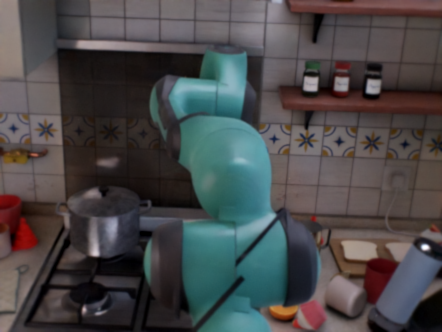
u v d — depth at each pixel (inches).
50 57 72.07
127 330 59.32
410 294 56.66
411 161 75.79
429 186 76.96
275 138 75.09
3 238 68.69
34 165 77.29
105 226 66.93
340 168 76.37
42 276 67.53
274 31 70.24
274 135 74.95
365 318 61.56
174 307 29.35
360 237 76.80
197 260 28.92
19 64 59.38
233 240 29.29
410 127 74.14
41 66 72.51
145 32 70.68
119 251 68.70
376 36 70.16
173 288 28.93
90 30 70.87
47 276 66.78
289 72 71.98
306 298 29.91
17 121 75.14
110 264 70.22
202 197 30.86
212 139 32.70
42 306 62.55
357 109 66.48
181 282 28.84
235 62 43.65
